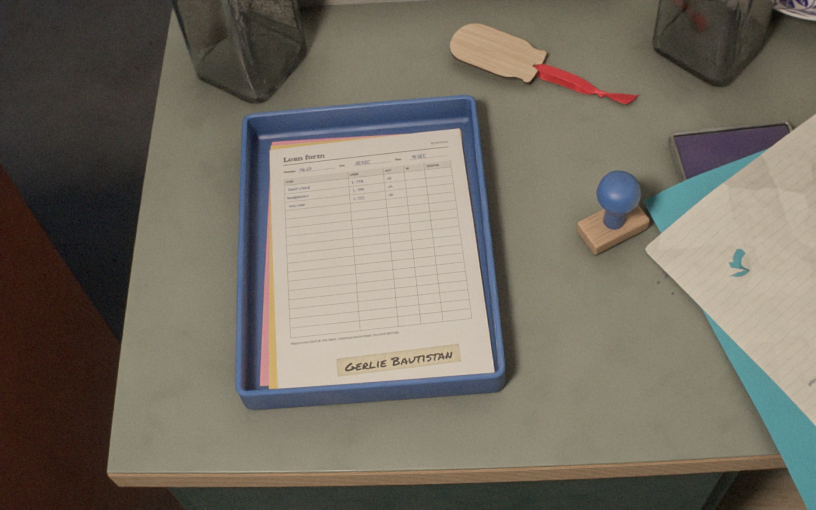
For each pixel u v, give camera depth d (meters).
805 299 0.743
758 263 0.763
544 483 0.787
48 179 1.981
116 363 1.307
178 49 0.923
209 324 0.788
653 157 0.835
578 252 0.798
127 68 2.102
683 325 0.763
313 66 0.902
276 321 0.777
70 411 1.141
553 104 0.866
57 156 2.006
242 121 0.841
